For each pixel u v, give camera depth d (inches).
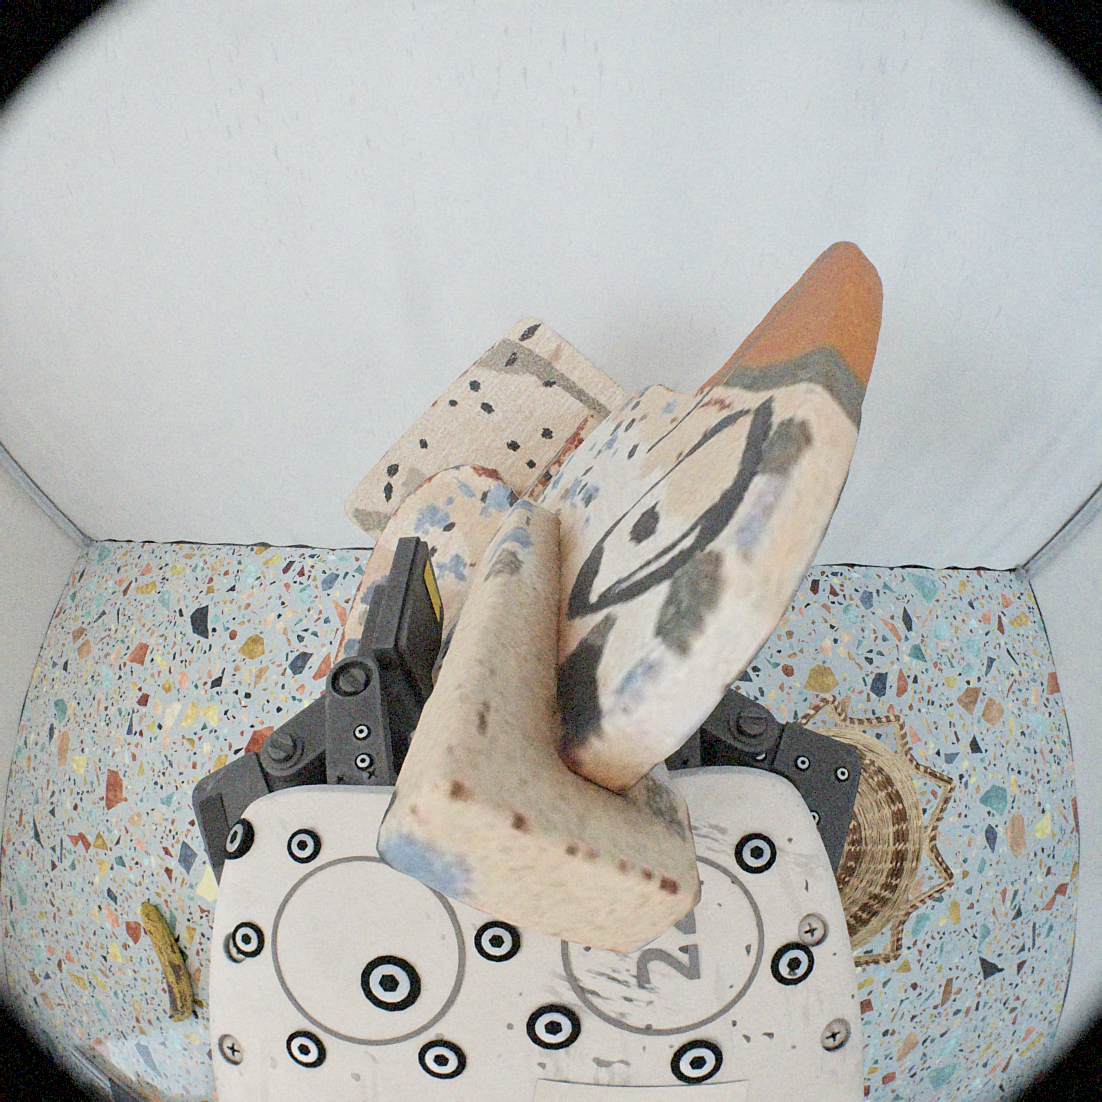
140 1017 9.10
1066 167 4.15
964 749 16.99
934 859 12.22
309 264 11.56
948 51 3.48
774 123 7.41
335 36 5.47
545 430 8.51
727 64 6.30
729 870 2.11
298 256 11.23
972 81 3.91
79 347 12.43
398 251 11.38
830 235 9.67
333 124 7.77
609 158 8.96
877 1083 7.83
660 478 2.69
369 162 8.89
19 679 19.03
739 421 2.20
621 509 2.93
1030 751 15.92
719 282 11.85
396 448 8.54
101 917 12.28
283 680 21.16
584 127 8.29
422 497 6.49
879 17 3.63
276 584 24.29
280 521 23.82
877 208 8.61
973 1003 8.83
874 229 9.19
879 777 15.80
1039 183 5.28
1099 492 14.34
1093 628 15.10
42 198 5.93
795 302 2.63
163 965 10.94
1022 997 7.49
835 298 2.09
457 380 8.18
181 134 6.67
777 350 2.37
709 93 7.09
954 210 7.63
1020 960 9.16
